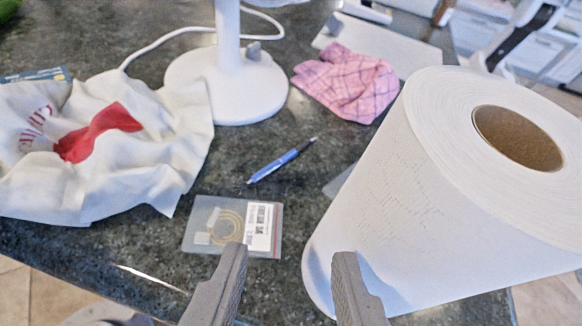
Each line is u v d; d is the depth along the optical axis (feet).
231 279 0.368
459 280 0.381
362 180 0.478
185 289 0.829
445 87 0.421
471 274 0.357
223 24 1.166
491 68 6.175
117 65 1.419
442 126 0.354
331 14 2.368
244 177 1.128
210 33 1.792
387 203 0.400
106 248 0.858
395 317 0.892
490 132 0.454
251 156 1.204
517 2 6.772
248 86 1.358
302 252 0.973
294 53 1.831
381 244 0.444
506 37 5.566
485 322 0.936
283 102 1.437
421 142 0.323
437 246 0.352
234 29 1.197
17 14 1.537
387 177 0.393
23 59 1.318
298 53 1.841
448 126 0.357
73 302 3.091
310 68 1.613
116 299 0.832
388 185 0.392
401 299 0.519
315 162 1.253
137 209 0.957
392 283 0.484
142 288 0.834
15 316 2.909
